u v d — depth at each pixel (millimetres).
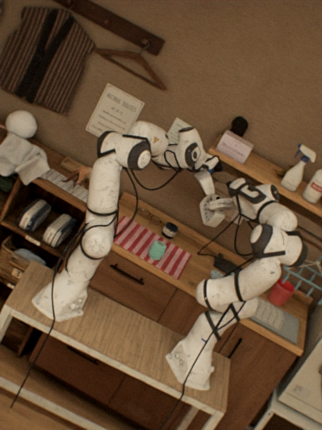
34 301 3072
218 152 3547
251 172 3536
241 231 3955
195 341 3122
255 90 3714
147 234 3801
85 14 3749
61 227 3805
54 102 3865
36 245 4110
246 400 3700
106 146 2950
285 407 3667
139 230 3797
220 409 3061
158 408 3817
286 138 3756
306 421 3645
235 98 3746
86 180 3744
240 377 3667
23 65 3825
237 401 3712
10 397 3713
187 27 3685
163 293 3611
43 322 3012
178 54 3736
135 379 3791
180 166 3276
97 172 2904
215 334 3092
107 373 3814
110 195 2933
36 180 3640
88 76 3865
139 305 3657
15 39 3801
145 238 3754
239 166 3539
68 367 3851
